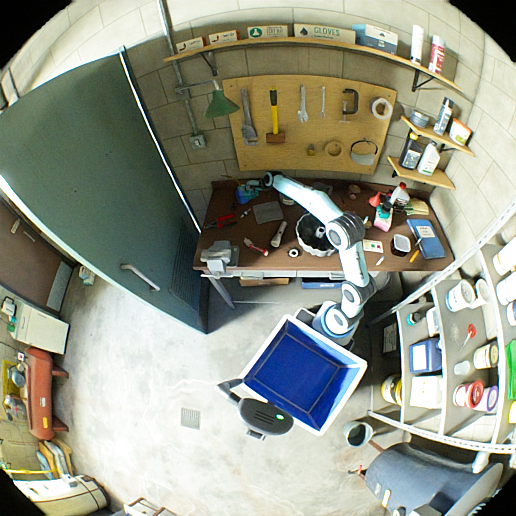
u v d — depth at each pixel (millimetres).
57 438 1006
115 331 1834
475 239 730
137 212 868
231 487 1045
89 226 550
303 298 1648
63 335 1689
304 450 1206
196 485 1045
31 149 226
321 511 809
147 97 709
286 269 1031
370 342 1519
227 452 1241
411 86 528
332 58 532
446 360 597
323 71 607
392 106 667
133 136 756
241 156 1100
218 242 1032
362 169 1090
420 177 868
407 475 458
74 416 1293
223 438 1310
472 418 395
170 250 1226
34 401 859
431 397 657
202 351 1700
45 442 754
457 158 749
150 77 603
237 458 1209
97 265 593
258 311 1837
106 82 433
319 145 990
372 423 1233
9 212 1004
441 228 1073
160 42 429
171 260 1232
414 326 1055
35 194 291
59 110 272
